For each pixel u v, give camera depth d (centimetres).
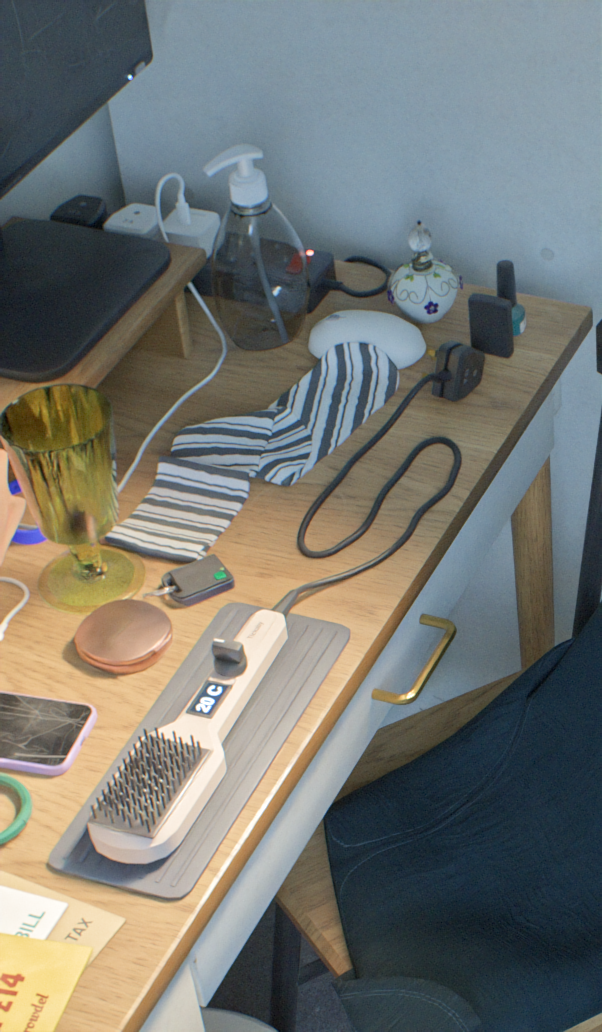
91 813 157.0
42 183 216.8
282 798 163.3
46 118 186.4
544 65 200.4
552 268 215.7
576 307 205.6
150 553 180.3
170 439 192.3
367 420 193.7
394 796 197.4
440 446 190.8
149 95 217.5
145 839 154.7
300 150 216.1
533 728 199.9
